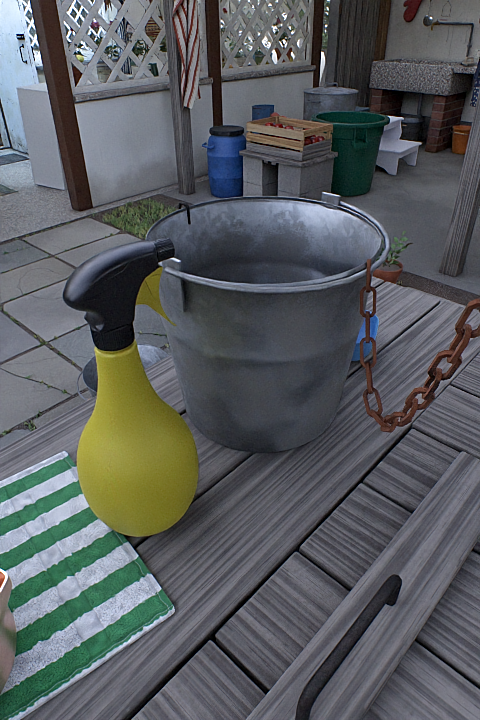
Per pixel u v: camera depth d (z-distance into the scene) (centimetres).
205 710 36.1
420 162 474.7
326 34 785.0
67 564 45.6
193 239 61.3
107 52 361.8
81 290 34.2
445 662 39.2
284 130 321.7
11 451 58.2
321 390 53.1
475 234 321.9
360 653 37.6
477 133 230.9
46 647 39.5
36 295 259.9
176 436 43.8
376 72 506.1
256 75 438.1
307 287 41.9
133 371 39.7
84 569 45.2
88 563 45.7
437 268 280.3
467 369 70.1
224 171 374.7
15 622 41.2
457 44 491.3
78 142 346.7
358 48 505.7
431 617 41.5
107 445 41.4
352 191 385.3
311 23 469.3
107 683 37.7
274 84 461.8
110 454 41.4
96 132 353.5
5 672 36.3
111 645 39.6
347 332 49.9
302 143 316.4
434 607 41.2
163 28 362.8
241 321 45.0
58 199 395.4
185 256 61.2
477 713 35.5
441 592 41.5
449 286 262.1
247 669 38.8
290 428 55.0
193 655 40.5
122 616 41.6
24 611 42.0
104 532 48.5
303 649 38.1
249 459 56.7
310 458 56.7
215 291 43.8
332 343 49.0
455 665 38.5
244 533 48.7
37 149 404.6
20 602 42.6
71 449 58.4
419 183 417.0
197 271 63.7
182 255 60.7
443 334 77.6
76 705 36.4
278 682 36.1
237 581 44.6
